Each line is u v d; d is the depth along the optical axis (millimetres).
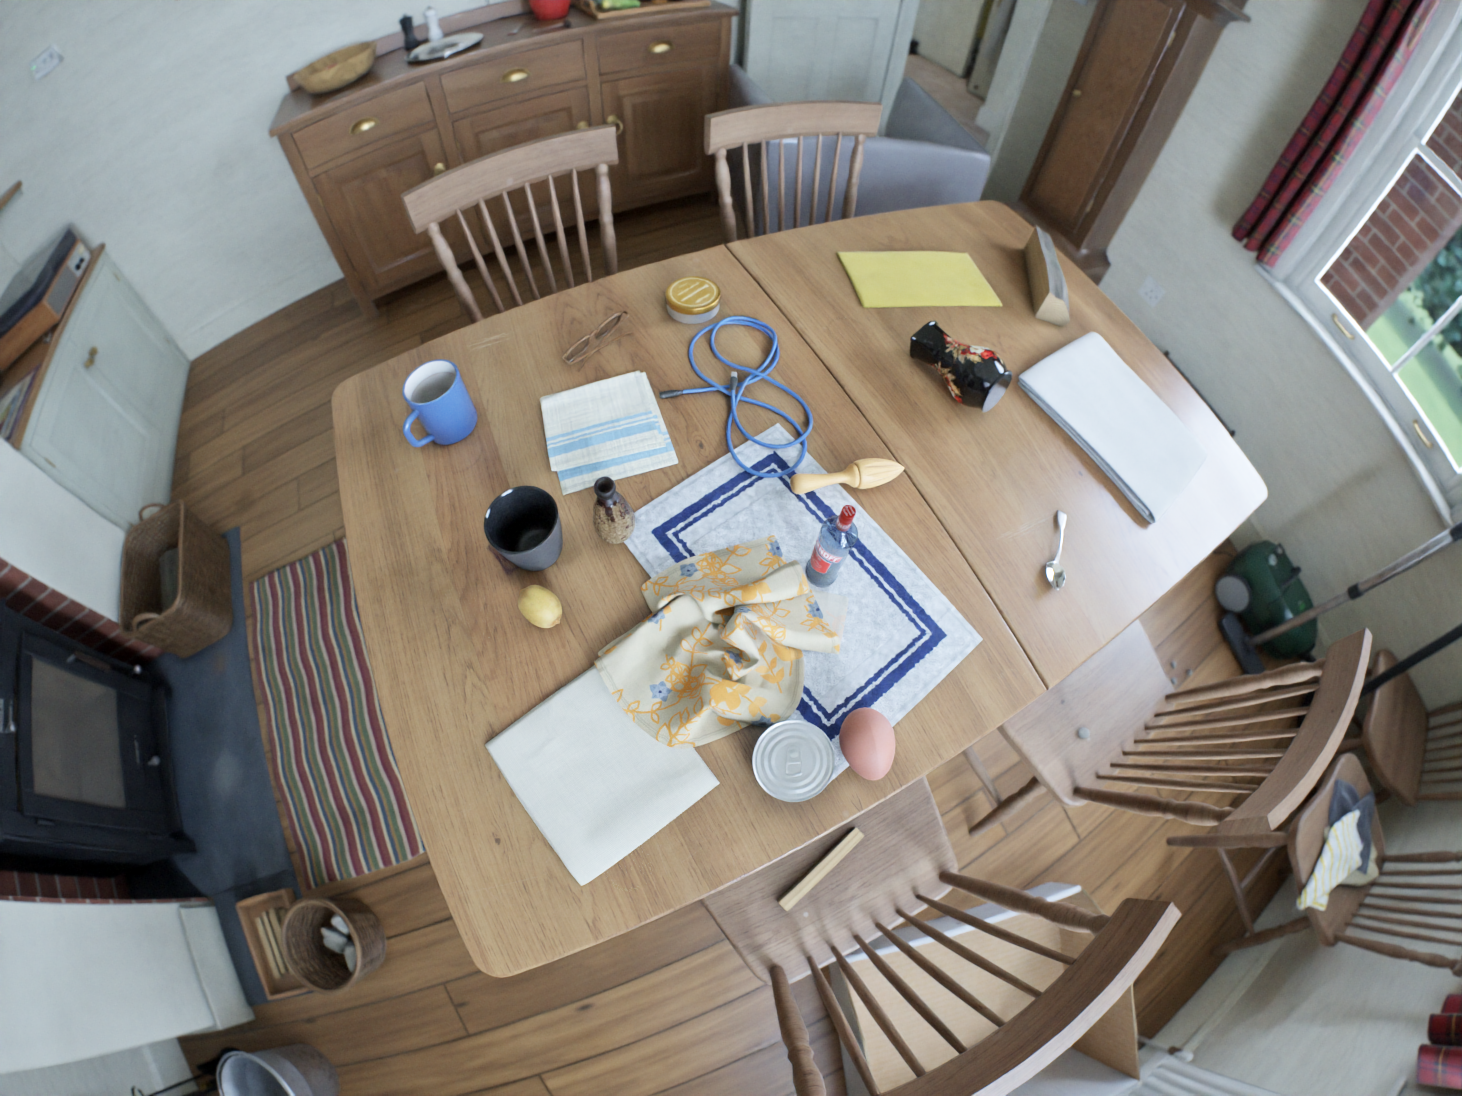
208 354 1836
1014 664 662
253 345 1851
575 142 931
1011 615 689
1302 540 1384
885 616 676
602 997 1052
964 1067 385
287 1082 685
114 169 988
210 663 1281
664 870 547
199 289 1622
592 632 654
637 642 636
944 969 1101
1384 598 1108
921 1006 524
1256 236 1062
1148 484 773
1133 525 762
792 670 638
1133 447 811
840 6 1749
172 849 954
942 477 773
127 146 965
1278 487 1423
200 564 1251
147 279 1412
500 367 822
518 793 568
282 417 1685
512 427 773
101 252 1135
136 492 1322
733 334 868
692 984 1080
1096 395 854
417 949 1053
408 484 726
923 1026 1038
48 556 829
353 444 752
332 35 1167
